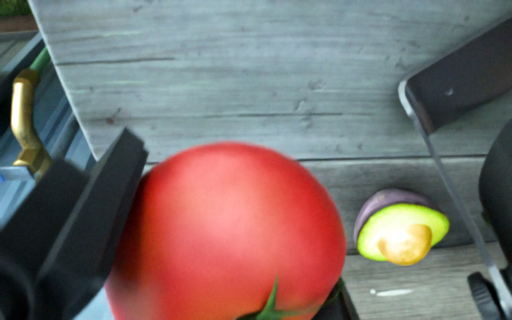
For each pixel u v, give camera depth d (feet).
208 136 0.662
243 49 0.532
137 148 0.205
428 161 0.756
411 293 0.957
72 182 0.176
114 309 0.195
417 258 0.738
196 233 0.176
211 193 0.187
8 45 2.758
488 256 0.367
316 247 0.198
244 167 0.203
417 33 0.521
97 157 0.687
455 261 1.031
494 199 0.373
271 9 0.486
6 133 1.896
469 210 0.926
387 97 0.614
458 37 0.527
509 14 0.493
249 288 0.181
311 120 0.647
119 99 0.586
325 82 0.585
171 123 0.633
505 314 0.346
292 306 0.210
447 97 0.606
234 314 0.193
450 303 0.930
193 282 0.174
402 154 0.730
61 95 2.212
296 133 0.669
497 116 0.661
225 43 0.522
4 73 1.948
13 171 1.205
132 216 0.192
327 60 0.553
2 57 2.629
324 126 0.659
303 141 0.686
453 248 1.066
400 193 0.708
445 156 0.761
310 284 0.201
